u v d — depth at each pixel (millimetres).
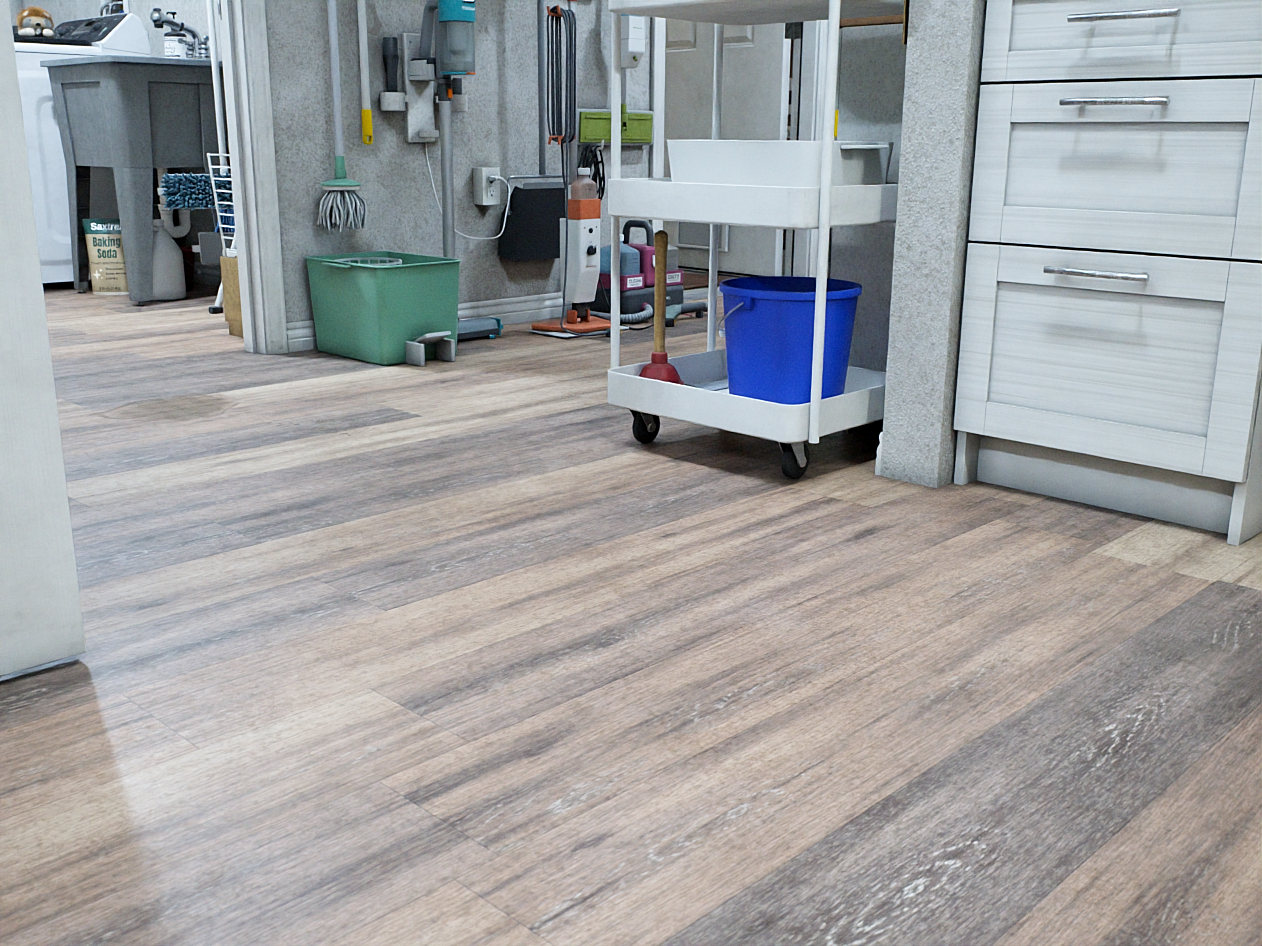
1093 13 1868
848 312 2291
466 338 3744
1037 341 2081
